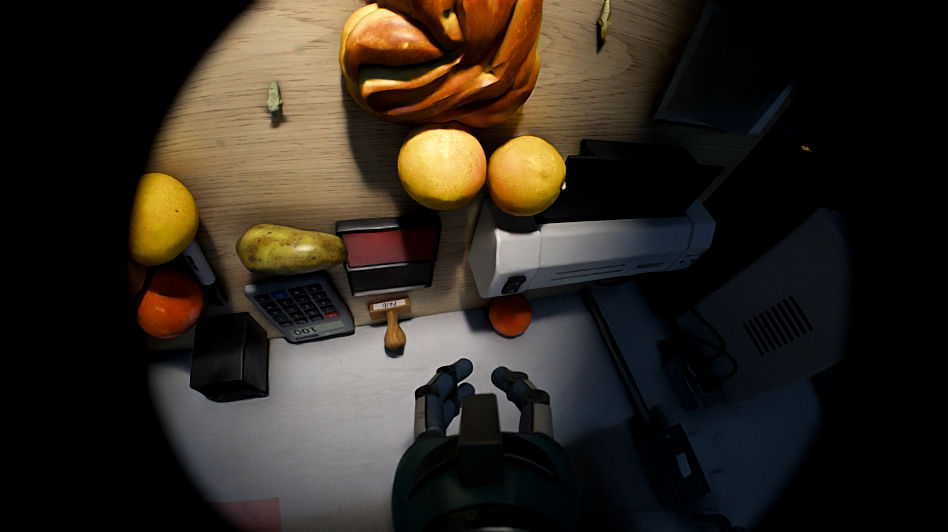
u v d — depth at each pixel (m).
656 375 0.612
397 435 0.454
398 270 0.423
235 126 0.212
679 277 0.619
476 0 0.155
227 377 0.353
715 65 0.245
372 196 0.311
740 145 0.403
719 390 0.573
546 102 0.278
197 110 0.190
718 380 0.536
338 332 0.484
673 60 0.269
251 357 0.390
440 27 0.163
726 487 0.512
